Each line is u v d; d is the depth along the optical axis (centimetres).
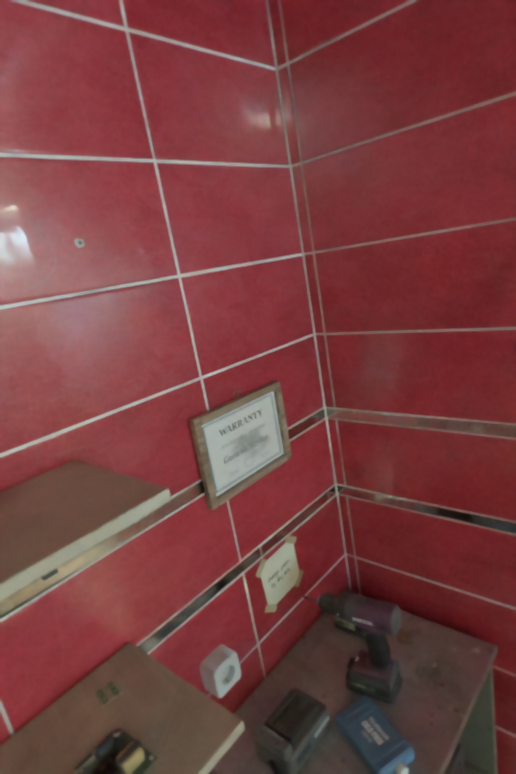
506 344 95.3
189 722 69.4
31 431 72.1
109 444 82.0
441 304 101.0
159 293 87.8
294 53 104.0
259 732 96.6
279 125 109.8
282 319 114.6
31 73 69.1
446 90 87.9
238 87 99.5
